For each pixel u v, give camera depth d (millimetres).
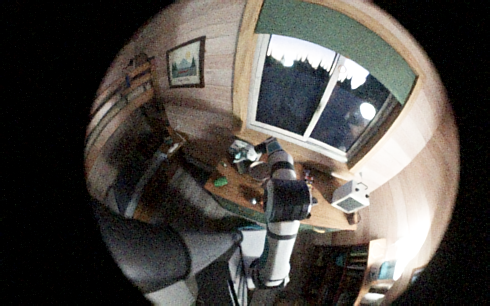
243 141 906
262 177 735
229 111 722
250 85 603
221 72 497
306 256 1062
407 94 204
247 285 257
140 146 855
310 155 833
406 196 428
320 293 453
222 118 786
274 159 318
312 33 242
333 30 189
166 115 867
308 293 604
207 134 979
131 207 459
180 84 559
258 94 654
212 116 791
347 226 619
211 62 440
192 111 788
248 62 439
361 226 861
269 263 200
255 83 564
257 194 683
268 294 627
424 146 283
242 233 424
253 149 622
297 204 200
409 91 180
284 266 201
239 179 723
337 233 1204
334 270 657
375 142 554
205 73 504
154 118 1018
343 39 209
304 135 805
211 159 1340
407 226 279
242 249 379
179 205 1127
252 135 842
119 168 551
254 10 157
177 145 974
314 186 802
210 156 1289
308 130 762
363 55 226
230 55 405
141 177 719
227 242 162
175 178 1343
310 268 923
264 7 144
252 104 718
